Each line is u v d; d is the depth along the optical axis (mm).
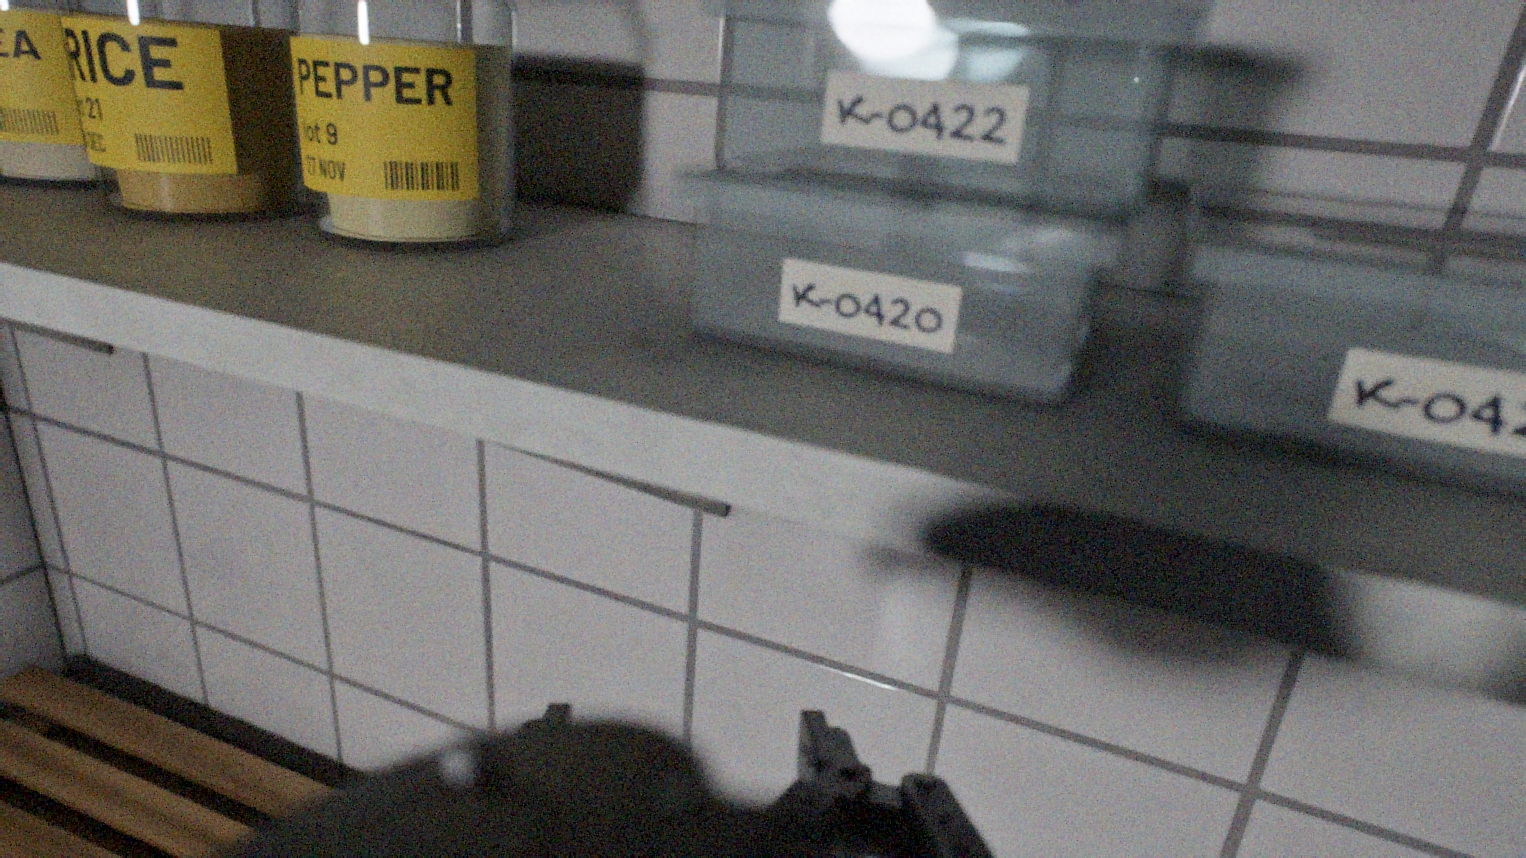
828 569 501
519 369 244
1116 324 335
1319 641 180
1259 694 431
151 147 369
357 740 718
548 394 234
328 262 338
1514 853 411
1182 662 441
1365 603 174
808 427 221
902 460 206
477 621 622
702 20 433
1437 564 178
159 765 709
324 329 264
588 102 469
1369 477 217
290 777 698
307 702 729
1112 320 340
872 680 514
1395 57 338
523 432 241
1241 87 359
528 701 627
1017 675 477
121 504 742
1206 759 451
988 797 507
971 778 508
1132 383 271
